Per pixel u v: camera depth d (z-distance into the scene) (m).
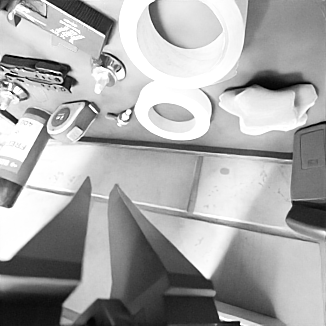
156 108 0.364
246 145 0.398
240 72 0.264
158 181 0.487
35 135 0.435
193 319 0.089
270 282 0.357
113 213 0.139
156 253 0.099
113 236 0.133
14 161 0.405
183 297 0.094
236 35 0.180
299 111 0.261
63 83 0.335
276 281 0.355
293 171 0.304
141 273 0.104
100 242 0.456
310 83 0.255
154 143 0.467
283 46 0.224
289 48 0.224
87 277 0.430
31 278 0.063
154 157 0.518
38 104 0.441
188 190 0.461
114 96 0.362
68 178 0.552
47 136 0.460
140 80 0.315
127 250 0.117
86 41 0.245
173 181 0.479
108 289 0.411
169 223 0.440
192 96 0.293
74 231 0.087
